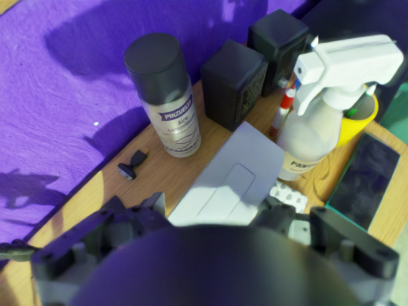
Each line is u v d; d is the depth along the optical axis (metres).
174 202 0.363
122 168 0.375
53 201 0.378
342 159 0.366
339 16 0.541
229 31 0.448
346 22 0.532
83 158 0.372
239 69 0.294
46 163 0.315
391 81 0.457
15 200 0.308
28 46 0.201
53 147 0.308
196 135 0.355
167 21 0.317
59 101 0.270
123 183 0.381
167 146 0.360
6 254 0.225
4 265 0.369
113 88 0.326
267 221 0.097
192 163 0.384
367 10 0.547
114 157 0.400
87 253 0.096
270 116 0.406
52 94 0.257
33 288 0.325
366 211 0.323
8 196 0.293
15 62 0.200
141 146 0.404
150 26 0.301
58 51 0.229
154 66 0.209
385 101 0.440
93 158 0.392
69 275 0.078
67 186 0.383
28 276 0.333
